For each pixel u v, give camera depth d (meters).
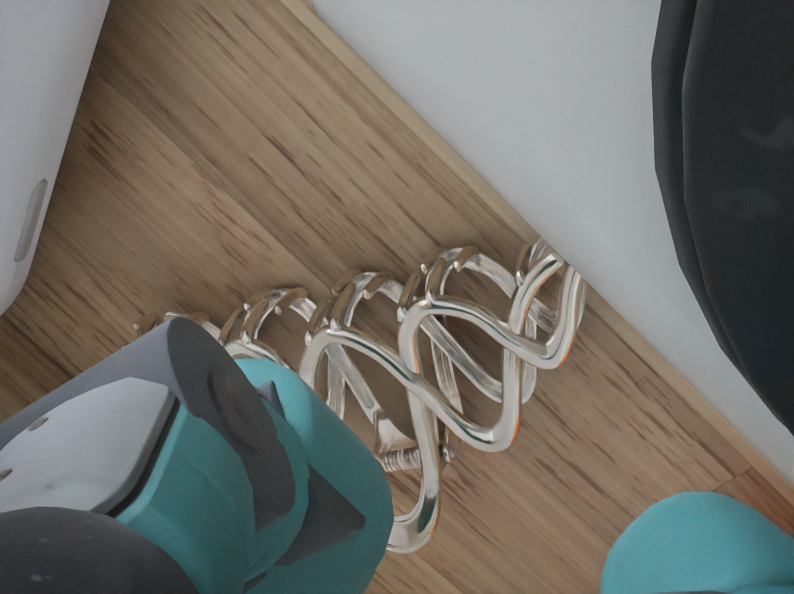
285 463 0.126
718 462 0.270
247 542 0.105
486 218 0.254
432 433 0.247
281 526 0.128
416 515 0.250
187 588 0.088
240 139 0.257
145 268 0.278
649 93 0.167
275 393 0.141
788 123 0.152
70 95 0.228
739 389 0.187
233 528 0.101
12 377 0.284
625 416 0.269
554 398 0.271
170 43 0.250
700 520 0.160
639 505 0.280
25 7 0.205
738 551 0.151
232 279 0.274
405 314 0.237
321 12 0.176
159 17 0.248
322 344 0.242
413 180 0.253
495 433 0.244
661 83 0.163
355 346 0.241
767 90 0.151
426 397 0.243
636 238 0.178
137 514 0.090
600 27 0.165
